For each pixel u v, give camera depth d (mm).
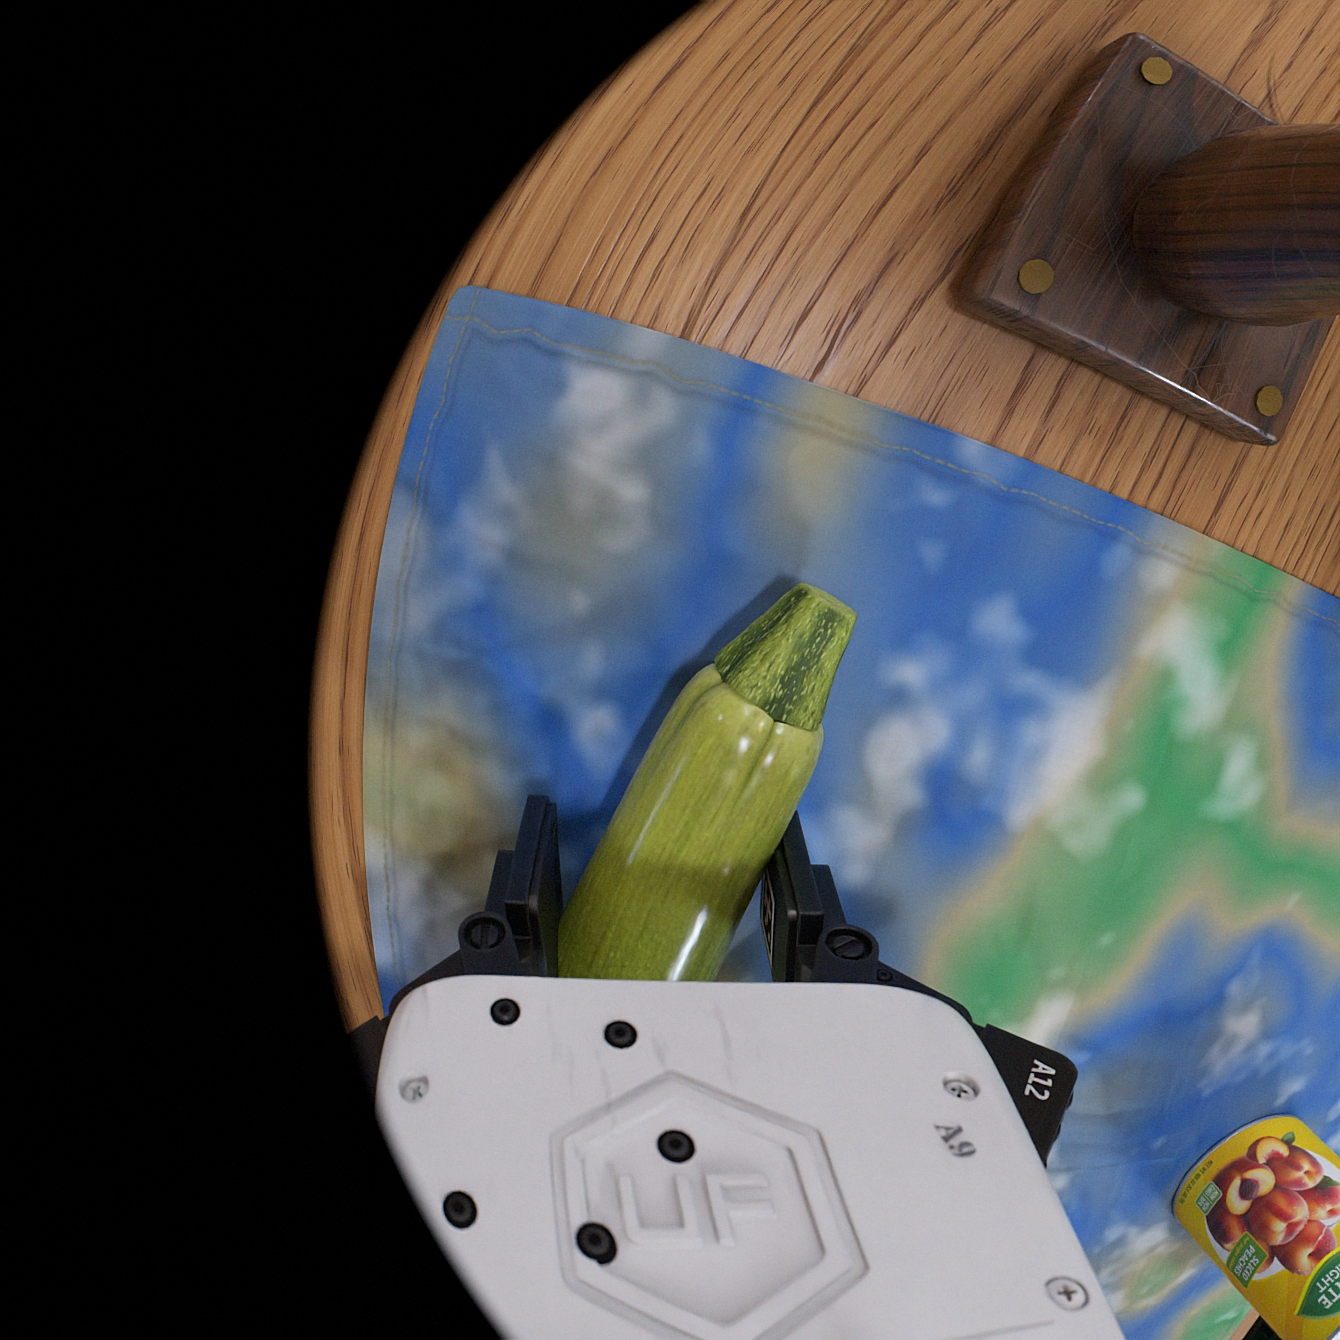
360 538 88
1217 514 223
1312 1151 341
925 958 221
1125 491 205
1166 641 229
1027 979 246
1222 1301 426
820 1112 91
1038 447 186
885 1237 79
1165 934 274
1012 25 129
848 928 147
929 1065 108
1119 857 249
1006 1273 83
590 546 130
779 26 99
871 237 140
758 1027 98
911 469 169
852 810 193
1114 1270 343
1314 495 240
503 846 135
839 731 183
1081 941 253
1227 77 164
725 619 156
